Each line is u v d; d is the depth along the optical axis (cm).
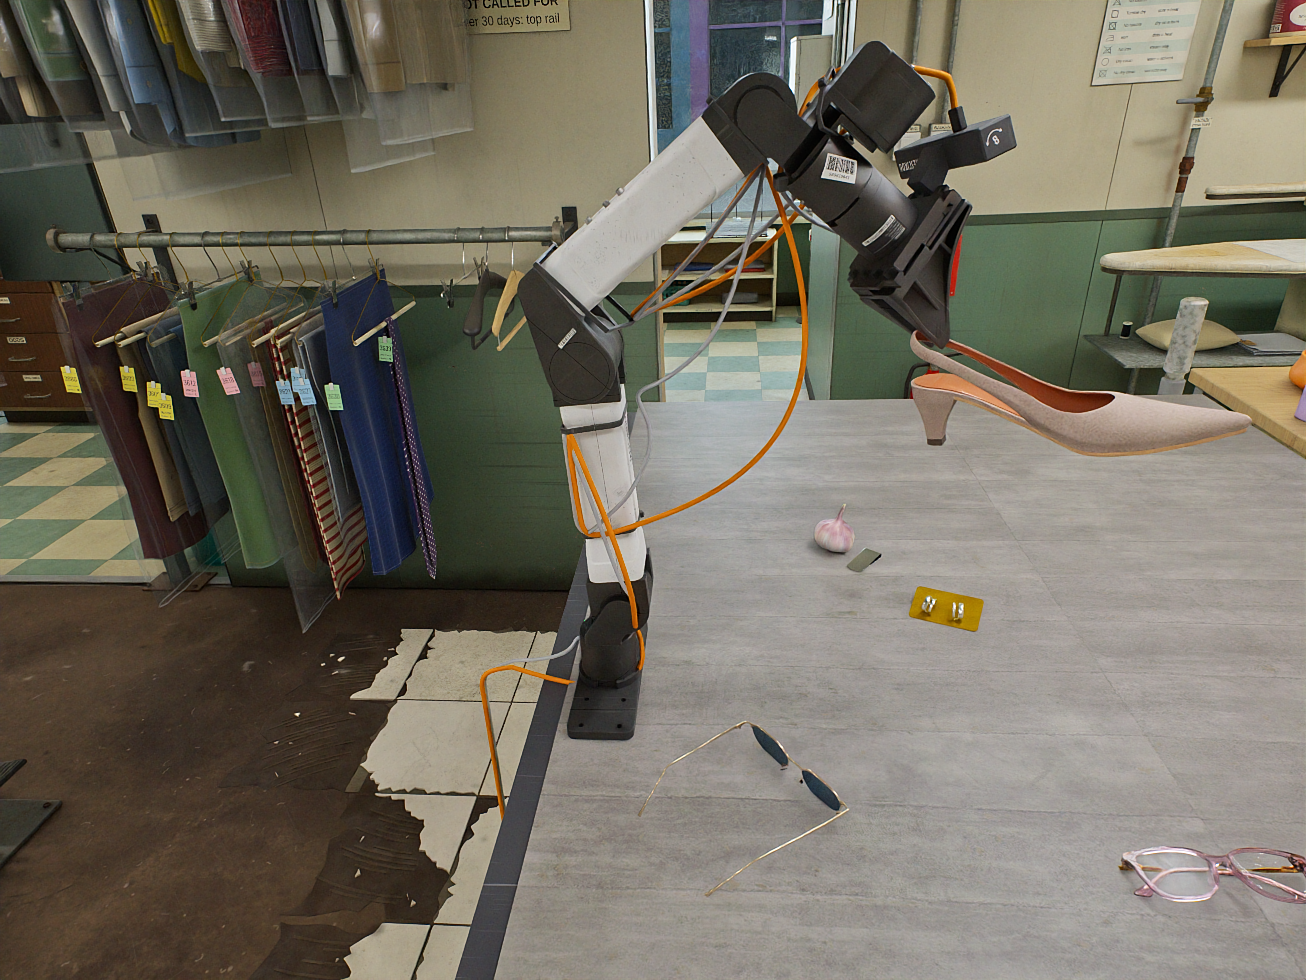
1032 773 79.1
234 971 162.2
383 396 215.6
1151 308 307.4
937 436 75.8
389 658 247.6
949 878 69.2
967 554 114.8
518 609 267.0
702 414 166.8
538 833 74.8
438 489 262.4
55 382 422.6
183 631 263.9
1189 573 108.6
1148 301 307.6
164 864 184.6
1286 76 273.8
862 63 63.3
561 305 70.4
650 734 85.4
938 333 73.6
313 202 225.4
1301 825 73.2
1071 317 317.2
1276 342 283.0
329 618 267.2
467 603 271.3
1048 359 325.1
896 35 280.8
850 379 335.3
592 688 90.7
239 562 281.9
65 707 233.6
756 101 63.0
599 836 74.2
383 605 272.3
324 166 221.0
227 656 251.1
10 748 220.0
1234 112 283.2
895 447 148.3
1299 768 78.9
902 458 144.0
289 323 205.5
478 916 68.0
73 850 189.4
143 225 232.5
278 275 235.5
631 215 68.7
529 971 63.4
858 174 66.4
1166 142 288.6
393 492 223.8
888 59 62.9
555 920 67.1
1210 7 270.9
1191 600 103.3
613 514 81.7
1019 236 305.8
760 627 101.3
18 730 226.1
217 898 176.1
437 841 186.2
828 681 91.8
